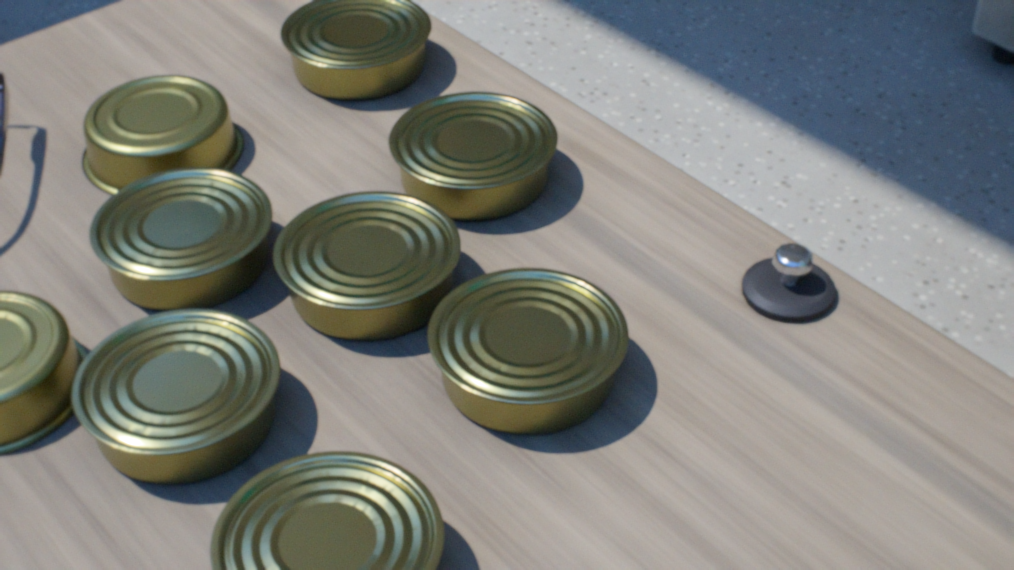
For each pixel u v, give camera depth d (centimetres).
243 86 86.9
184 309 66.6
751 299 70.5
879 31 181.0
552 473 62.4
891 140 162.2
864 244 147.7
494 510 60.8
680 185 78.7
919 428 64.3
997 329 137.4
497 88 86.4
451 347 64.7
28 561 58.8
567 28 182.0
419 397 66.1
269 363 63.9
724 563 58.5
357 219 72.1
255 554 55.6
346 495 57.9
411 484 58.2
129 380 63.2
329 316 68.0
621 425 64.6
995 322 138.2
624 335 65.0
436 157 76.2
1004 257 145.9
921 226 149.9
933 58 175.9
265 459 63.2
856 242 147.9
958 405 65.4
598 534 59.8
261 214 72.5
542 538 59.6
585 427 64.6
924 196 154.0
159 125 78.7
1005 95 169.4
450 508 60.9
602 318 66.1
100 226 71.8
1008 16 168.9
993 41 172.3
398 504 57.6
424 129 78.2
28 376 63.2
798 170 157.8
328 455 59.4
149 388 62.9
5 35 182.2
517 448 63.6
